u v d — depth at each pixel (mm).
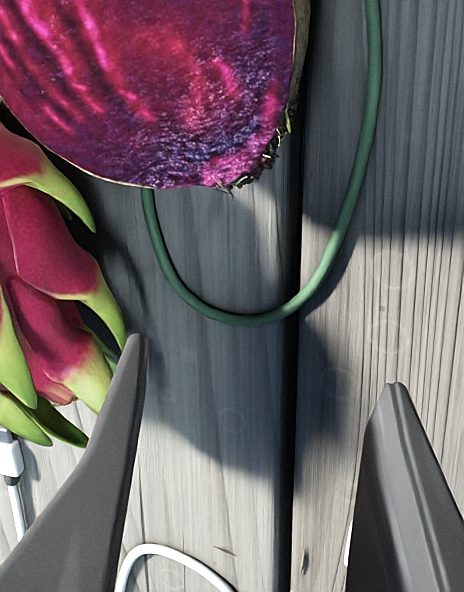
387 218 286
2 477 409
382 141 275
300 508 357
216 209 305
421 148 272
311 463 344
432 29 254
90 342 306
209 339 332
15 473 394
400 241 288
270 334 322
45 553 129
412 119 268
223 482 364
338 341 314
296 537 366
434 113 265
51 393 315
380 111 271
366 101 267
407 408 166
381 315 303
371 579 163
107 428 147
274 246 305
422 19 254
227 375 337
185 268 321
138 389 155
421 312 298
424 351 304
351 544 174
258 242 306
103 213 322
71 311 315
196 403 349
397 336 305
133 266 328
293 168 297
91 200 321
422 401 314
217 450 357
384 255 293
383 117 271
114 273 333
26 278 277
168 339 339
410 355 307
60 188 279
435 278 290
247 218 303
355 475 340
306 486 350
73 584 126
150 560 402
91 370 305
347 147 279
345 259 298
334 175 285
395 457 162
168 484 375
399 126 271
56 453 389
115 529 134
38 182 273
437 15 252
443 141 268
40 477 400
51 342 292
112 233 325
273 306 316
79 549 130
